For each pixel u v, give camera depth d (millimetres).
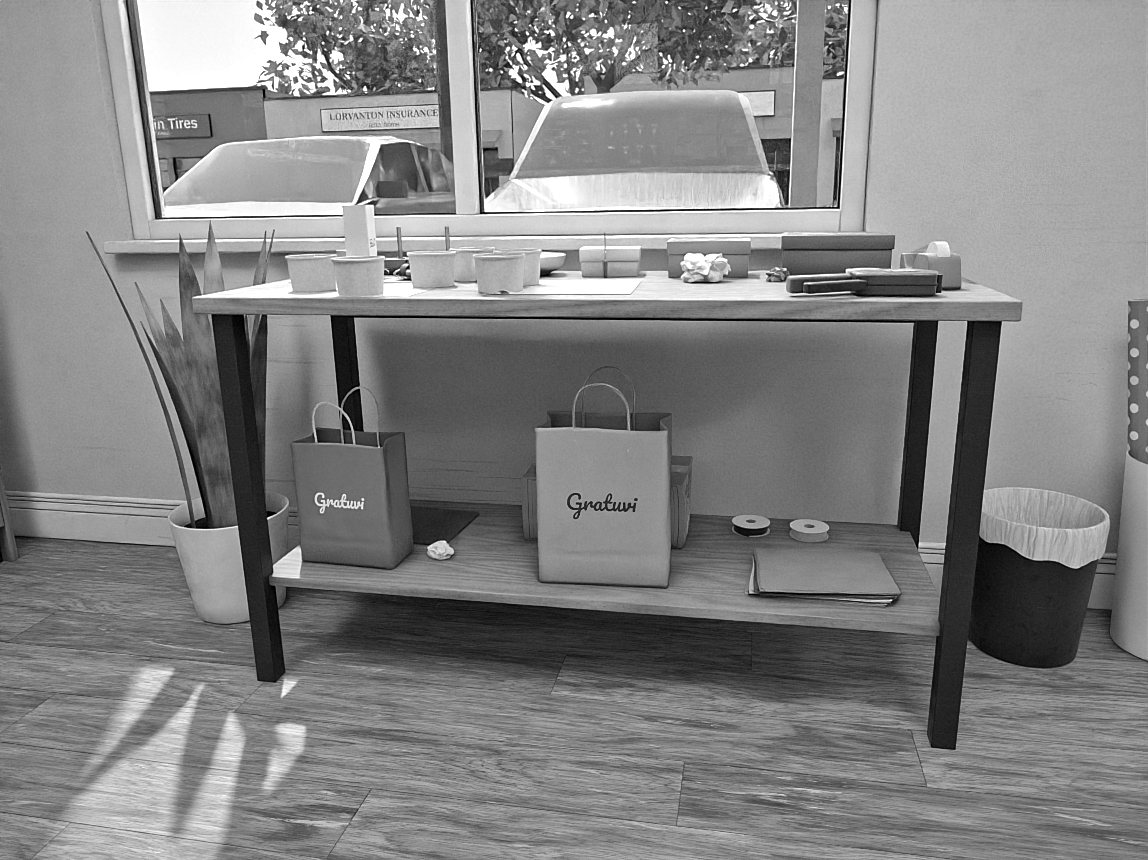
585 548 1580
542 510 1573
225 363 1542
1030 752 1447
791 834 1273
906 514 1813
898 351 1886
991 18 1692
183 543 1881
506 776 1413
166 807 1354
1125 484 1726
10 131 2172
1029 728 1512
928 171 1784
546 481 1558
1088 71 1683
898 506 1973
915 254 1506
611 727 1539
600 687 1665
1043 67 1696
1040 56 1692
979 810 1314
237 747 1501
